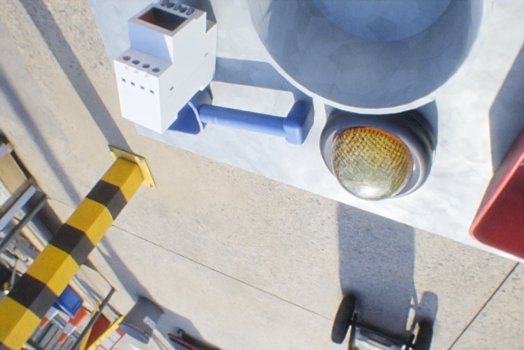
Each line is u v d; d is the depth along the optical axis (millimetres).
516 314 1503
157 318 3710
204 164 1712
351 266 1772
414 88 247
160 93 296
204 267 2531
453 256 1429
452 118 304
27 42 1655
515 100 272
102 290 4309
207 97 393
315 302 2188
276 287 2270
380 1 262
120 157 1980
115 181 1885
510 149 287
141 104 310
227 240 2122
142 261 2993
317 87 274
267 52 267
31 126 2209
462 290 1545
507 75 263
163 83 295
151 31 287
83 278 4316
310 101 354
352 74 276
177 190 1978
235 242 2098
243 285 2460
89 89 1697
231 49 352
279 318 2589
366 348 2332
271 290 2330
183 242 2398
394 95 256
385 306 1890
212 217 2015
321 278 1968
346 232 1610
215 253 2306
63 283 1694
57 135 2141
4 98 2117
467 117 298
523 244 303
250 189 1693
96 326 5226
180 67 309
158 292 3389
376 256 1636
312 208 1596
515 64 256
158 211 2246
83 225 1752
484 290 1486
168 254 2649
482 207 287
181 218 2179
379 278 1742
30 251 3335
